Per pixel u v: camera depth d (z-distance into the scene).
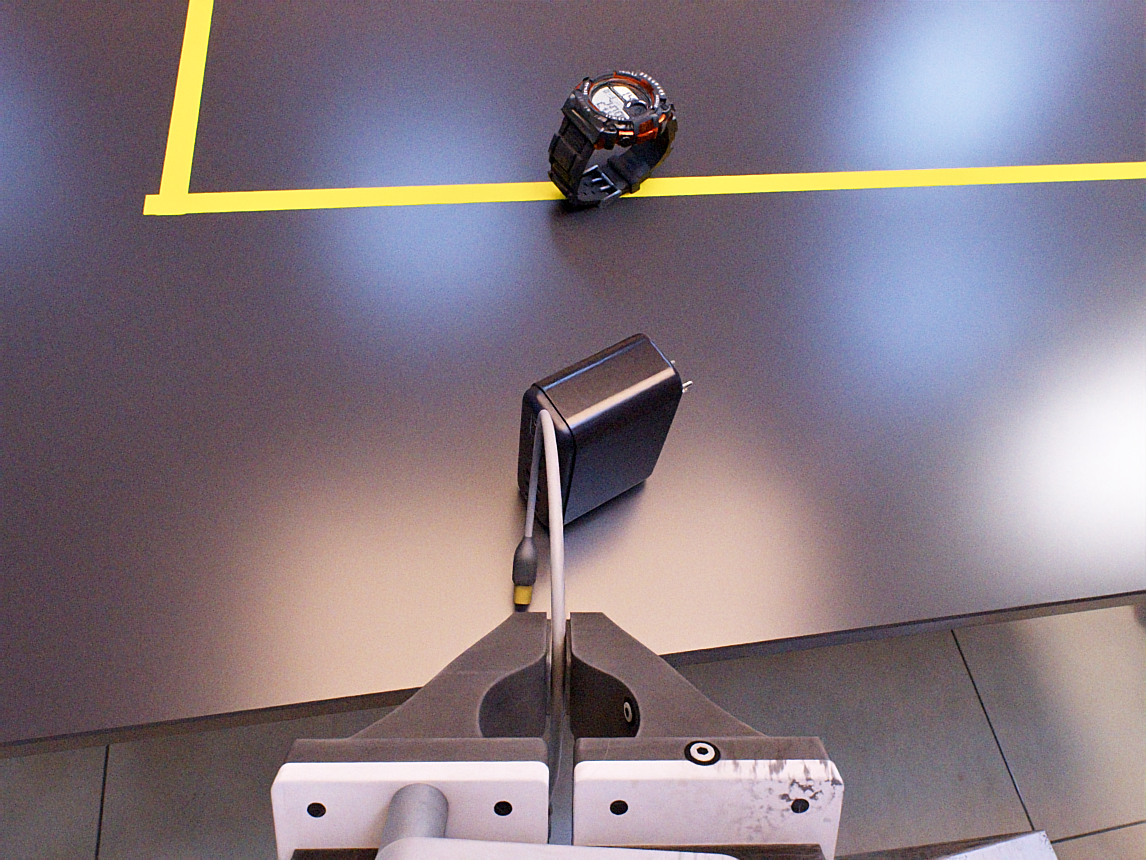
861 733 1.143
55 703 0.321
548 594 0.365
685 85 0.558
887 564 0.389
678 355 0.440
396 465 0.389
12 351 0.399
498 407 0.412
